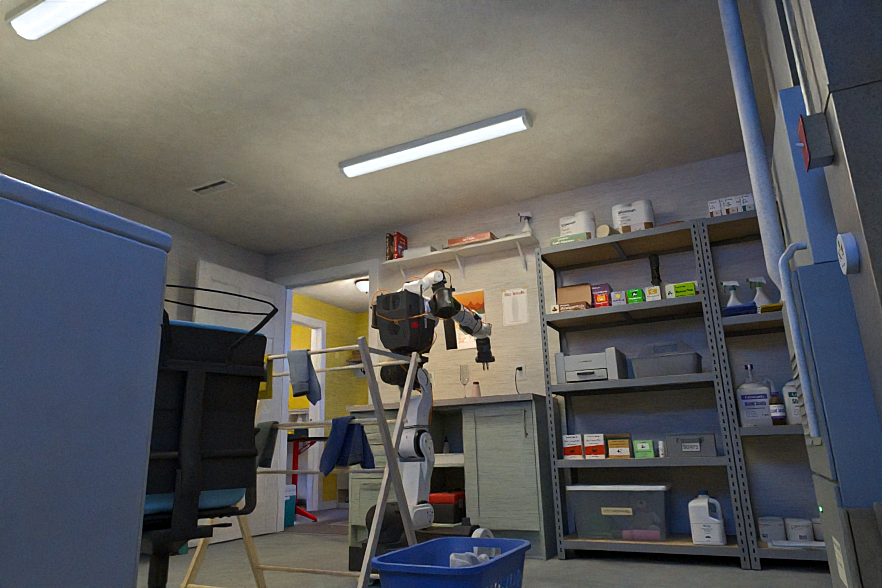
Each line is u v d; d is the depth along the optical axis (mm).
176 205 4223
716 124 3359
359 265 4837
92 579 693
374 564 1792
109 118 3124
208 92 2926
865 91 1212
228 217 4462
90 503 704
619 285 3844
